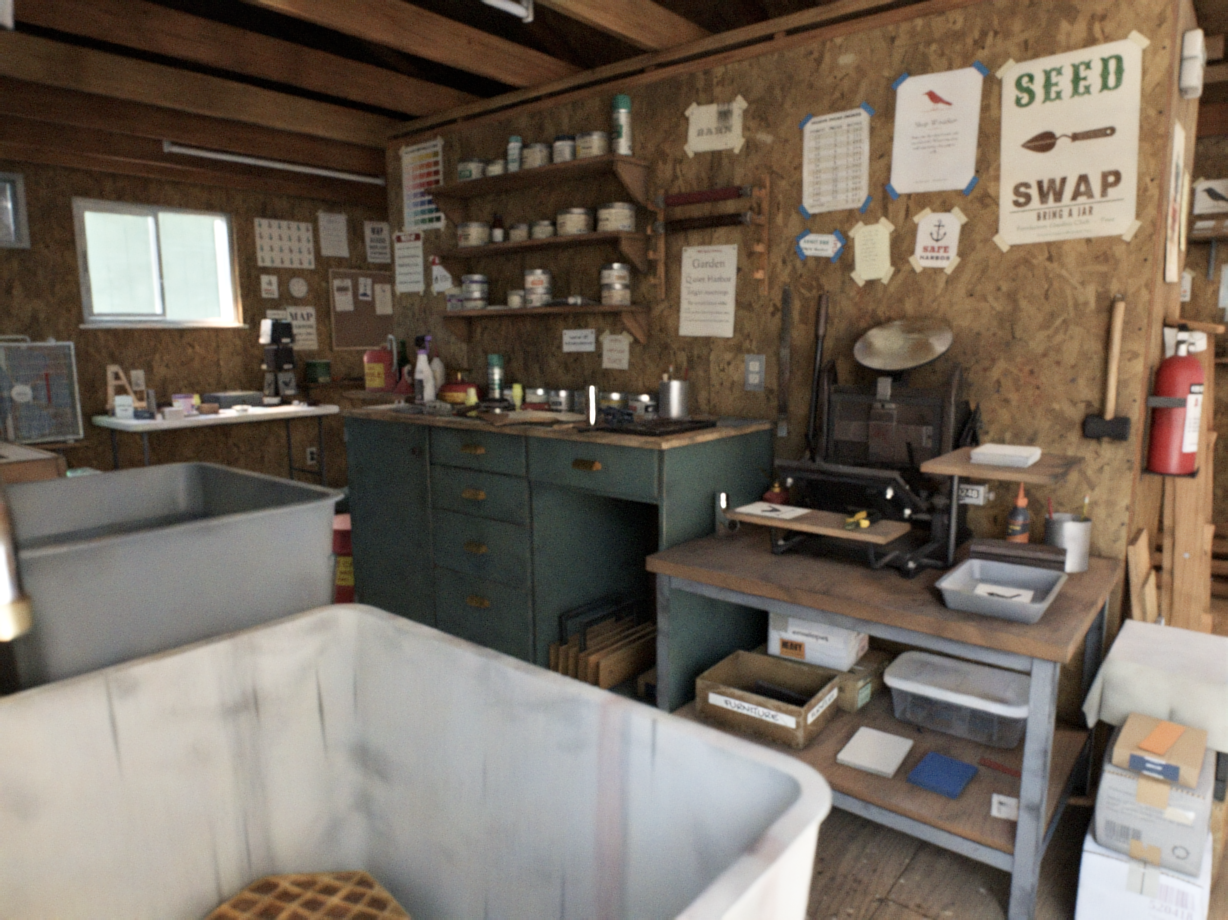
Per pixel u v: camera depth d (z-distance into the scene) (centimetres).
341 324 560.7
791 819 48.1
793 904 49.2
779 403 247.7
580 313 296.3
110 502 107.8
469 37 275.3
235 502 108.6
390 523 285.8
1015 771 180.9
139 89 304.6
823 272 234.5
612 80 279.8
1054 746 191.9
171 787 73.4
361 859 87.6
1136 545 196.1
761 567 190.3
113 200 446.6
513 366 322.5
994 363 207.9
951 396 191.7
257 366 517.9
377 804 85.4
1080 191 190.3
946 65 205.8
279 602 87.7
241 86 334.5
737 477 236.4
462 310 312.3
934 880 171.0
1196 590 215.1
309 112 359.0
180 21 258.4
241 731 78.4
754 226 246.7
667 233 267.4
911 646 231.9
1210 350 234.9
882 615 162.4
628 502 276.4
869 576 182.6
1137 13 178.5
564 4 225.6
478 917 75.6
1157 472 200.1
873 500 182.4
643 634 260.0
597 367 294.4
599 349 292.7
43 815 65.4
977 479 214.3
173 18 256.7
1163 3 175.2
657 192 265.5
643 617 290.0
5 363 399.2
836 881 171.1
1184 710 156.4
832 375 214.7
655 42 258.8
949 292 212.7
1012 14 194.6
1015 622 152.7
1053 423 200.8
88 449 446.3
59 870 66.4
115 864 69.8
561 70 311.1
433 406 274.8
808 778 52.6
